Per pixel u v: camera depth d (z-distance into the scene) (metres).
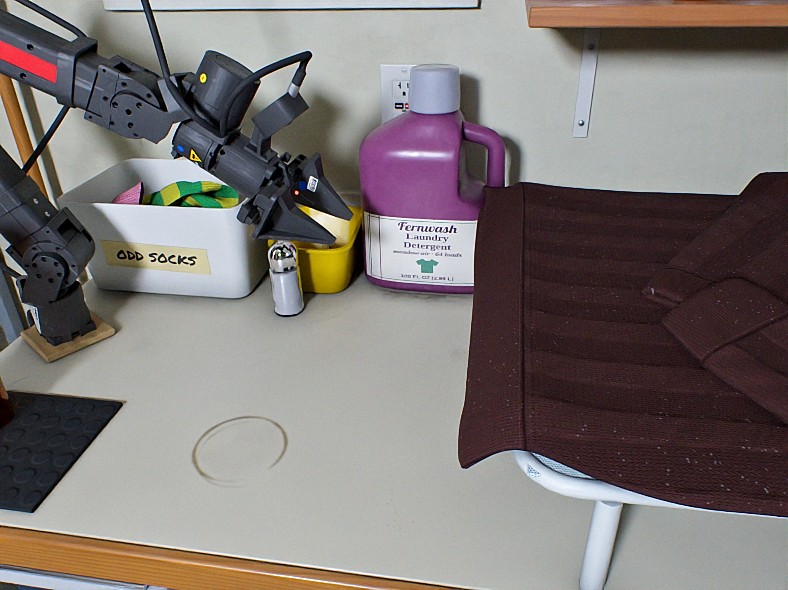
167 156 1.011
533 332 0.545
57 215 0.720
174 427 0.640
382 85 0.893
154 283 0.870
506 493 0.554
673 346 0.533
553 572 0.485
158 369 0.728
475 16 0.832
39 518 0.542
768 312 0.524
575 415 0.455
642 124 0.865
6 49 0.604
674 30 0.802
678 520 0.525
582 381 0.493
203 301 0.863
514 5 0.818
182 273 0.852
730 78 0.818
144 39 0.922
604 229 0.745
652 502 0.412
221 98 0.639
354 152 0.954
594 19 0.598
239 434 0.629
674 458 0.418
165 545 0.515
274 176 0.688
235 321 0.816
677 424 0.447
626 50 0.822
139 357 0.750
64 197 0.841
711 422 0.449
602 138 0.883
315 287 0.864
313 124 0.943
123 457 0.604
